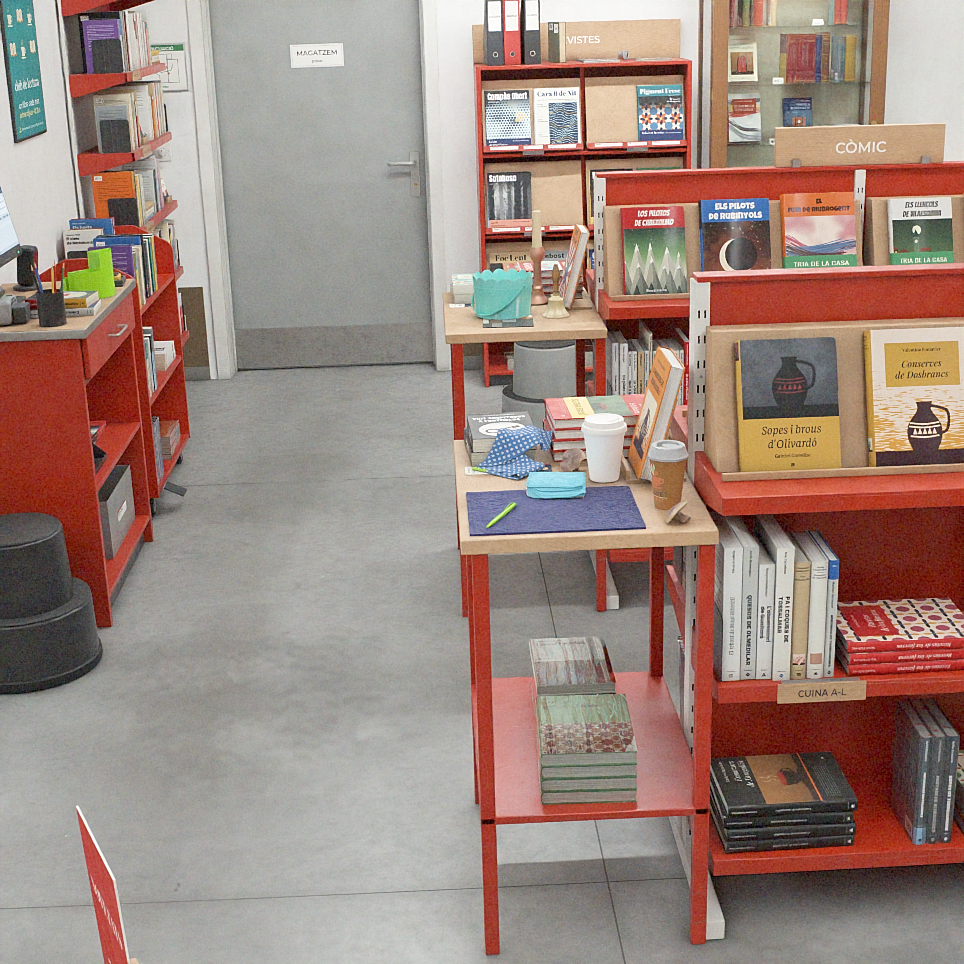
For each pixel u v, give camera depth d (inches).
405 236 298.06
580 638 133.31
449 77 282.90
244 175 293.08
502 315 176.19
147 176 259.94
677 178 177.77
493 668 167.85
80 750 152.10
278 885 127.94
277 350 304.20
